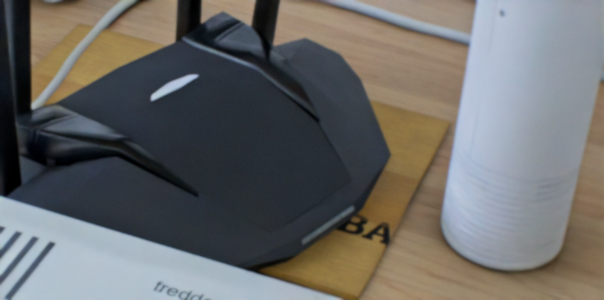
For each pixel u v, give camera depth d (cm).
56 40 88.7
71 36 88.3
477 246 71.2
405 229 74.3
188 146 71.7
